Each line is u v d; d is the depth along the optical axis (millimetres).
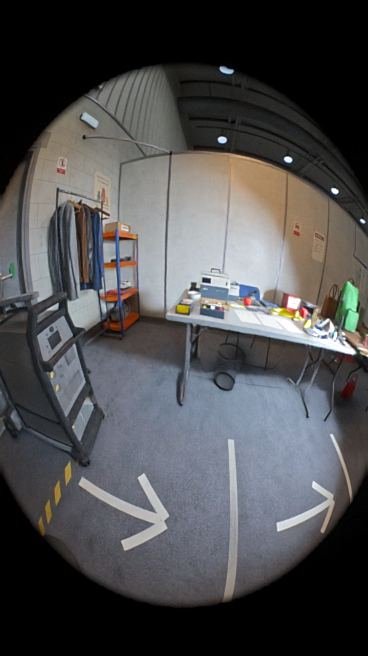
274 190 1527
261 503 564
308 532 279
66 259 992
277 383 1456
